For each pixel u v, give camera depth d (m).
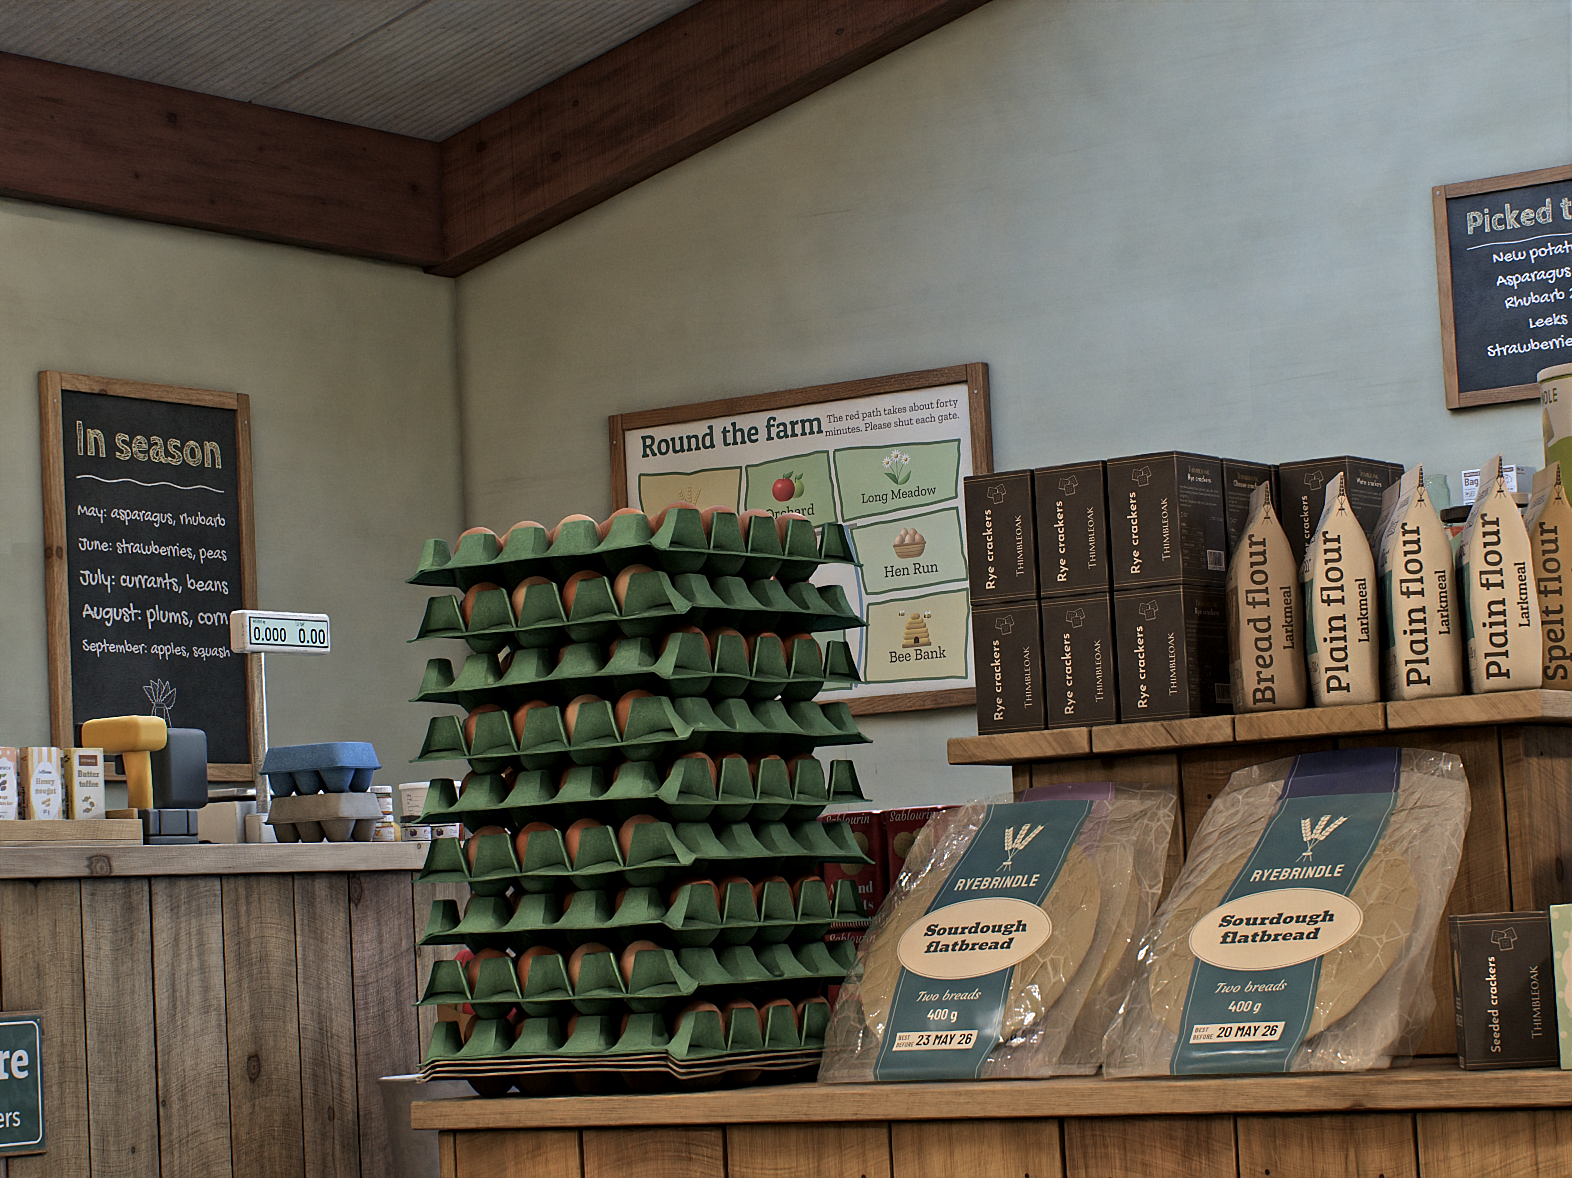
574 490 9.517
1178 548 3.455
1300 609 3.400
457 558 3.543
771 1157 3.314
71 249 8.679
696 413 9.284
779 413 9.165
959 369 8.881
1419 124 8.303
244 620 5.978
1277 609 3.397
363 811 5.730
